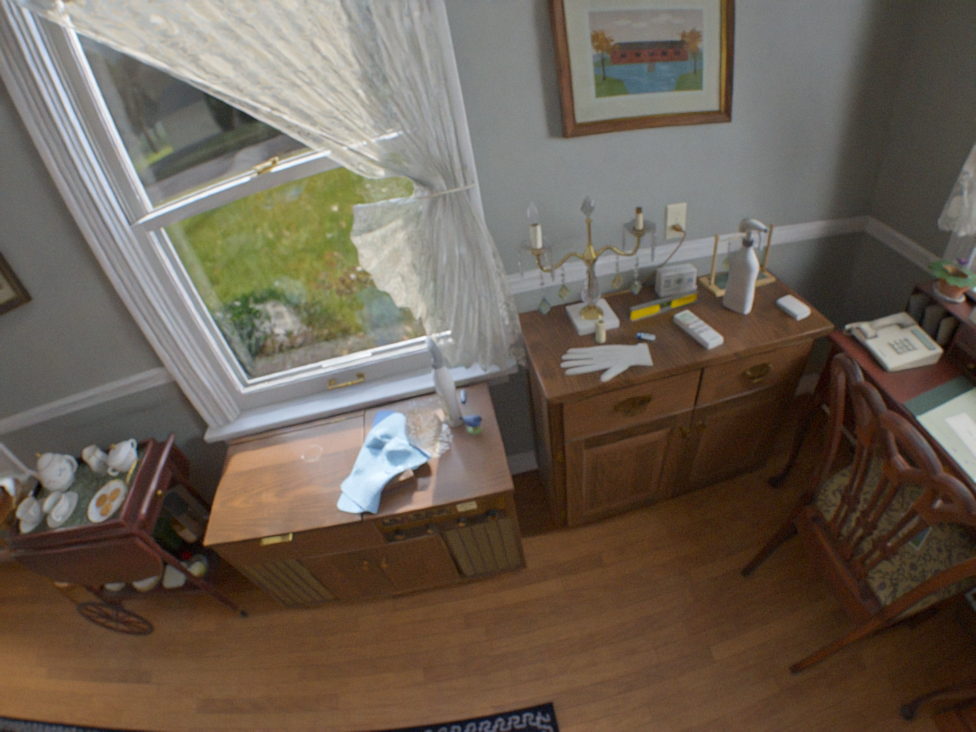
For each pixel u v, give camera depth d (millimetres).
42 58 689
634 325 1253
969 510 488
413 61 895
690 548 1521
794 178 1212
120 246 1023
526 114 1025
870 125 1097
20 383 1229
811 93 1027
